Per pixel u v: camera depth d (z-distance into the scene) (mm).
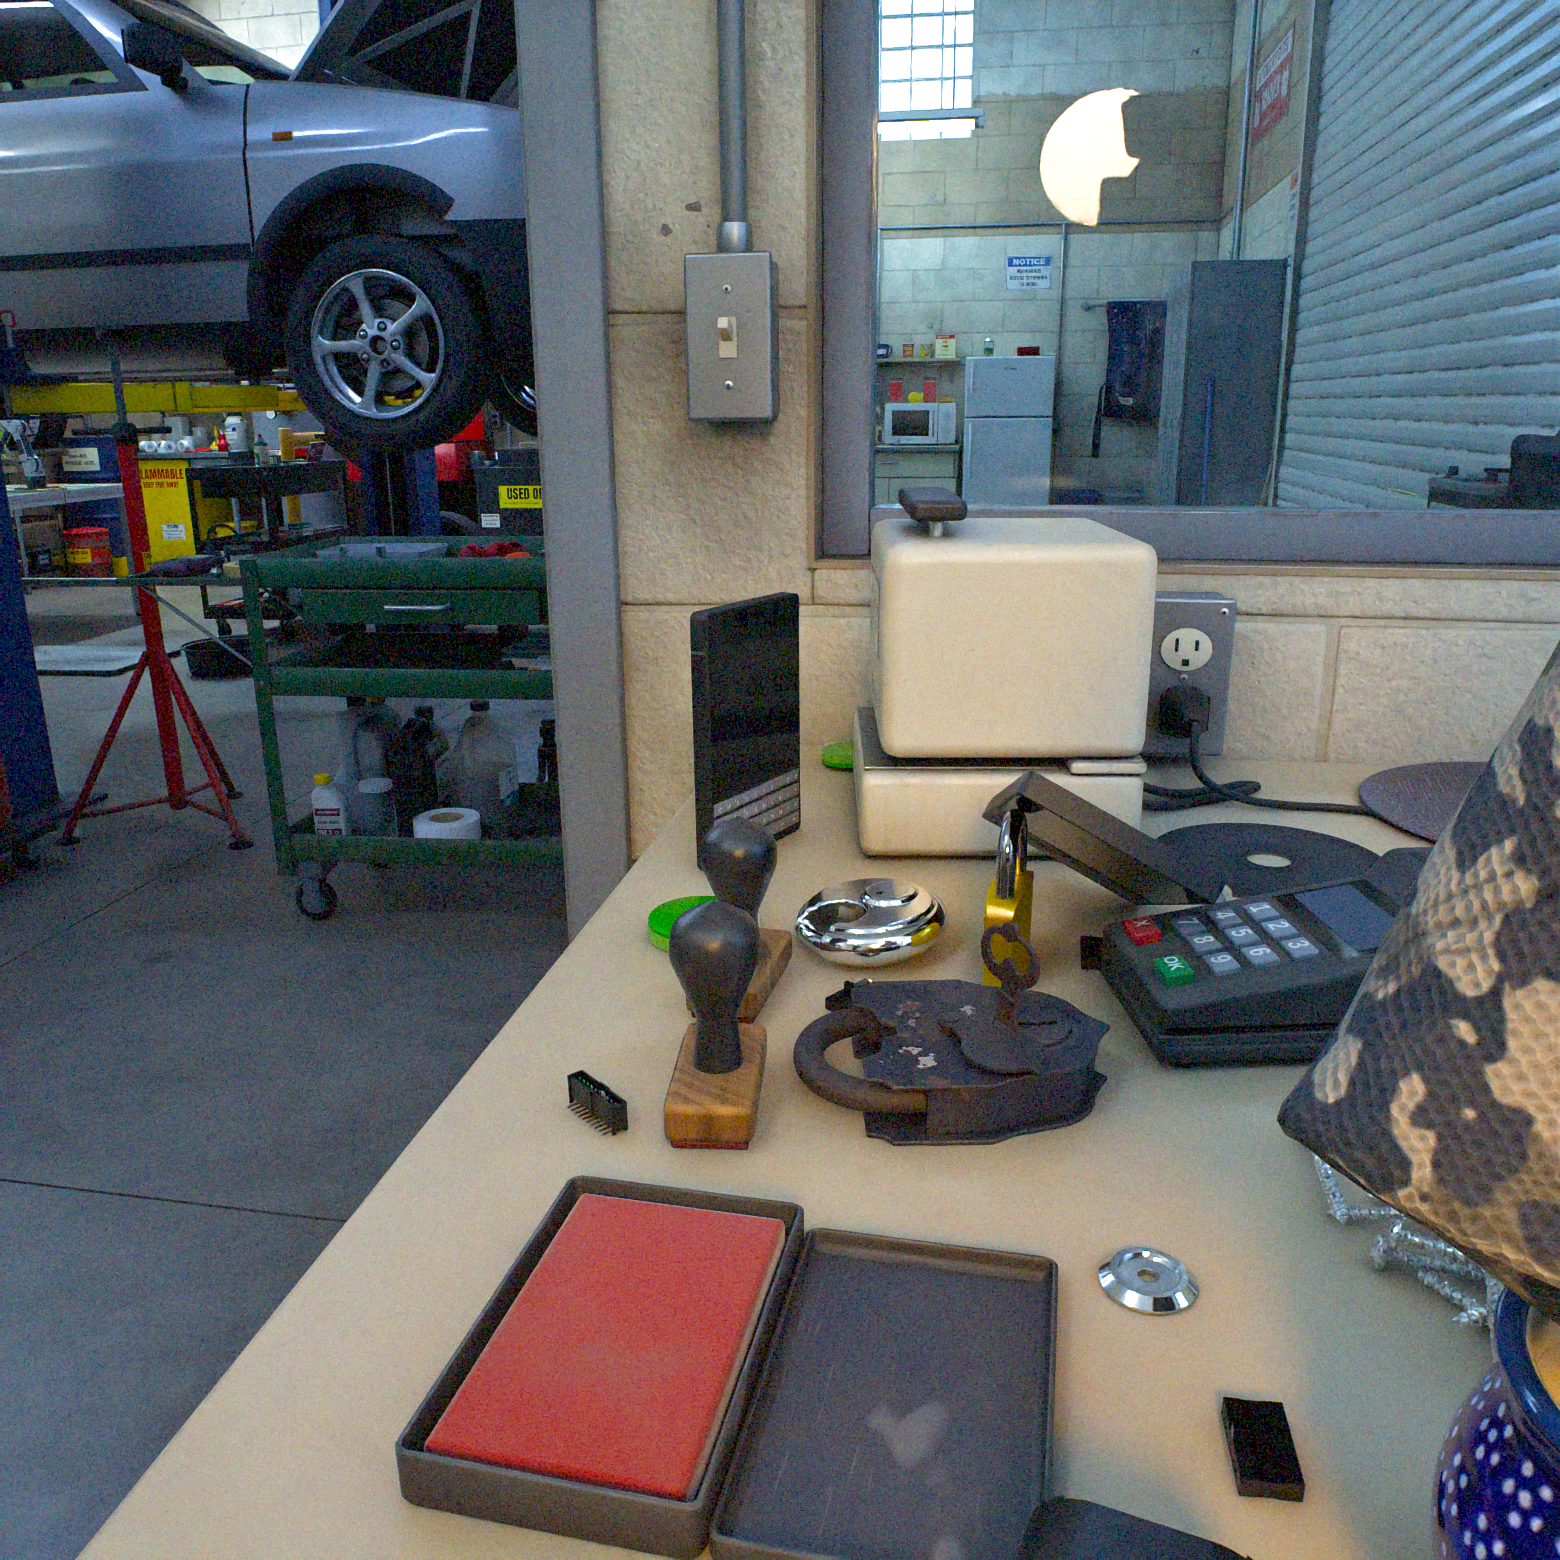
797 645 703
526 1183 401
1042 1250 366
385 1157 2025
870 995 477
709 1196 368
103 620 7380
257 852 3439
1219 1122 430
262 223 3750
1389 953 171
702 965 414
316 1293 350
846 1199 391
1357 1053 166
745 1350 317
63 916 3008
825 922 577
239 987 2630
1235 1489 283
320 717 4953
